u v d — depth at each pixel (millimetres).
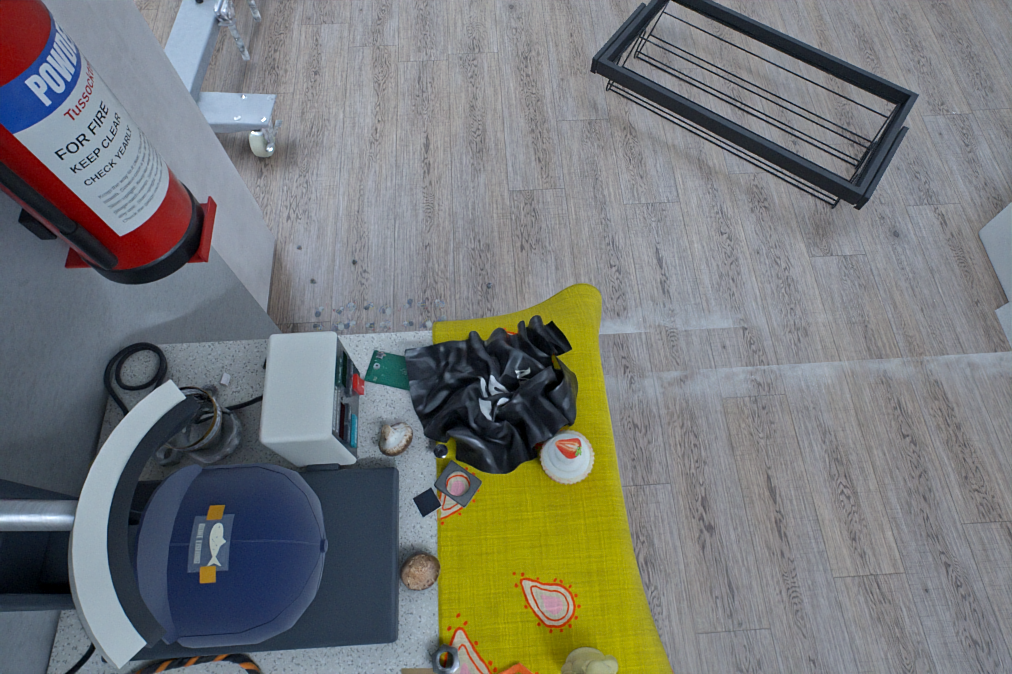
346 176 1938
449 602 719
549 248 1835
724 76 2133
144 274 734
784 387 1660
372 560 707
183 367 839
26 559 544
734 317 1746
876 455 1585
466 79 2114
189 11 1955
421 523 757
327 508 731
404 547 746
